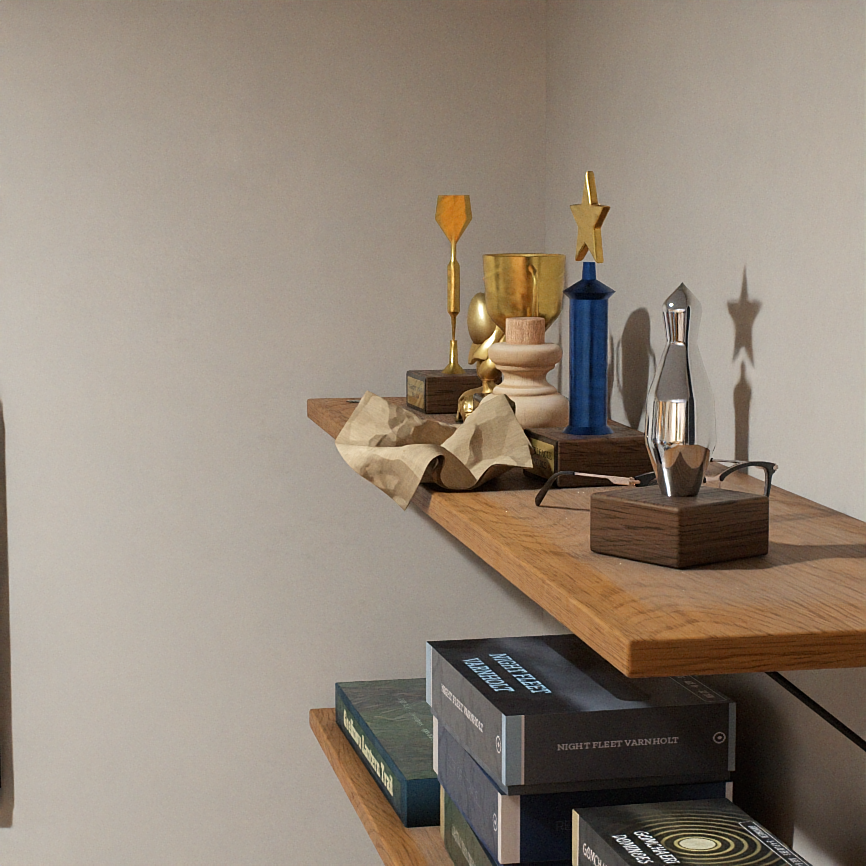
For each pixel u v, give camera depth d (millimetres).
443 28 2426
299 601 2472
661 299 2036
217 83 2384
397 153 2432
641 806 1562
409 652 2505
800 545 1446
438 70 2430
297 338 2435
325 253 2430
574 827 1553
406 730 2178
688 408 1377
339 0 2399
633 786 1680
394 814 2047
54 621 2420
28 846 2445
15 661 2417
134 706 2450
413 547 2491
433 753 1932
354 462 1717
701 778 1692
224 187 2399
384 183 2434
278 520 2456
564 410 1891
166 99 2376
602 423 1743
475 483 1687
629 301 2143
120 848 2466
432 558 2497
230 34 2381
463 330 2472
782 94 1703
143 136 2375
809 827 1683
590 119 2271
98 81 2359
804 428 1673
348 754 2260
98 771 2451
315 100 2407
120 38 2358
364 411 1761
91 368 2395
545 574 1341
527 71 2450
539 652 1866
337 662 2490
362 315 2447
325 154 2417
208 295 2410
